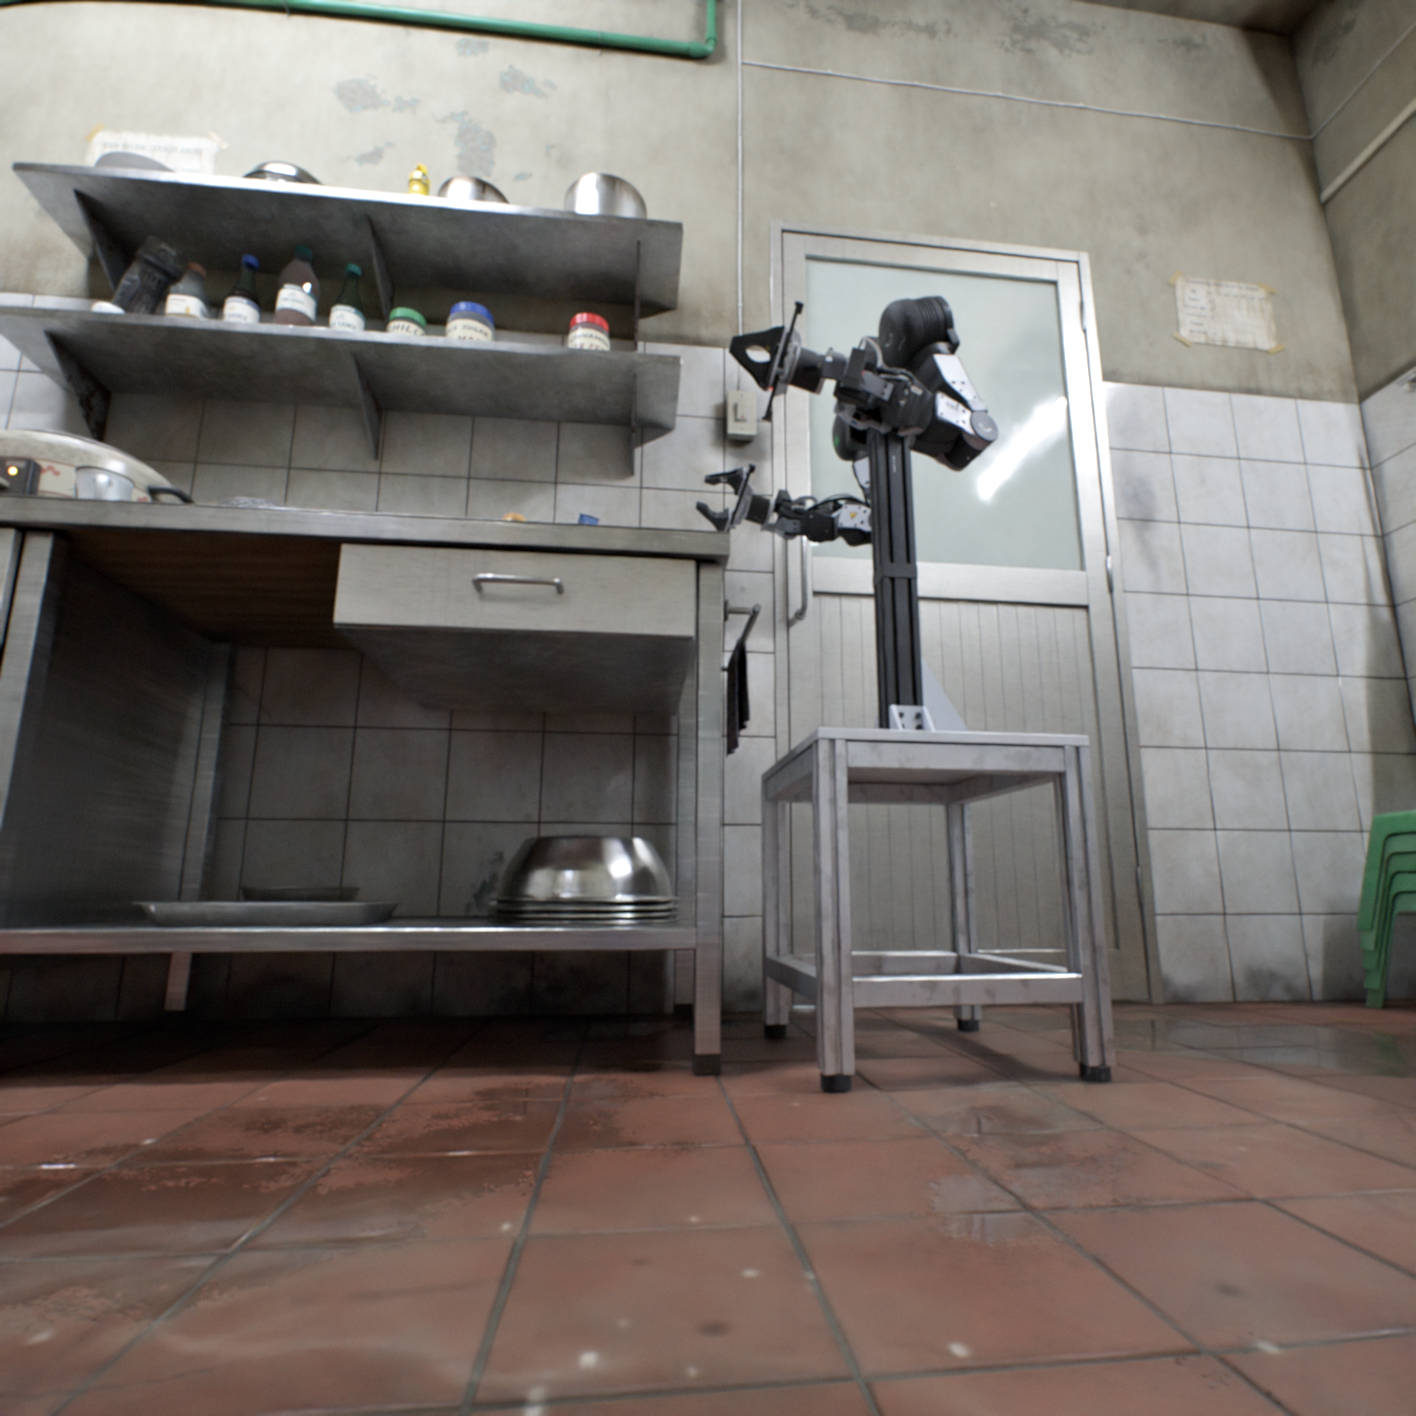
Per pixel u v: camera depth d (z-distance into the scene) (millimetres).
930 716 1326
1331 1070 1131
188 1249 562
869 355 1409
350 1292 500
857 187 2140
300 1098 975
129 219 1723
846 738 1096
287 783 1671
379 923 1288
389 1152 773
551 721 1764
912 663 1350
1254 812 1931
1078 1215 625
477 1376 418
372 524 1165
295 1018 1587
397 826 1682
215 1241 575
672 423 1906
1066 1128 854
